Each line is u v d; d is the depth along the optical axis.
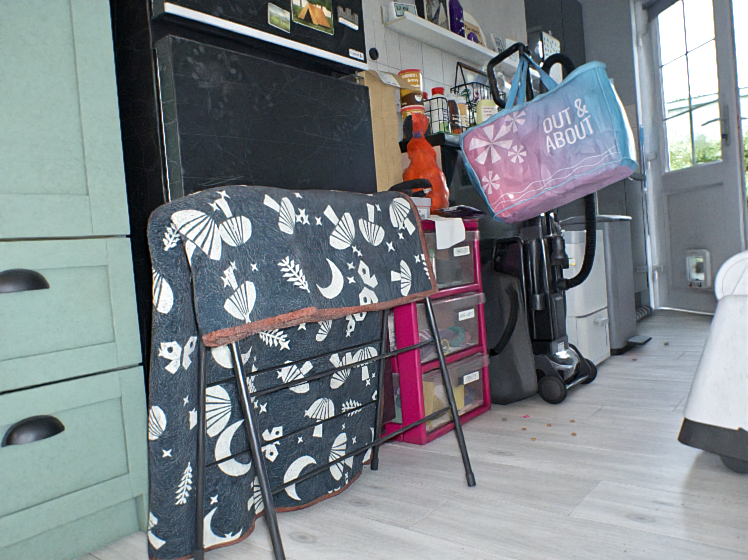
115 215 1.140
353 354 1.337
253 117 1.266
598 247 2.371
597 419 1.699
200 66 1.165
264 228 0.964
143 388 1.172
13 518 0.979
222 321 0.839
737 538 0.982
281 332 1.168
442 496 1.260
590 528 1.064
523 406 1.901
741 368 1.178
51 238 1.073
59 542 1.084
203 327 0.828
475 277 1.869
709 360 1.239
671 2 3.571
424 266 1.290
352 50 1.530
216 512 1.069
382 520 1.169
